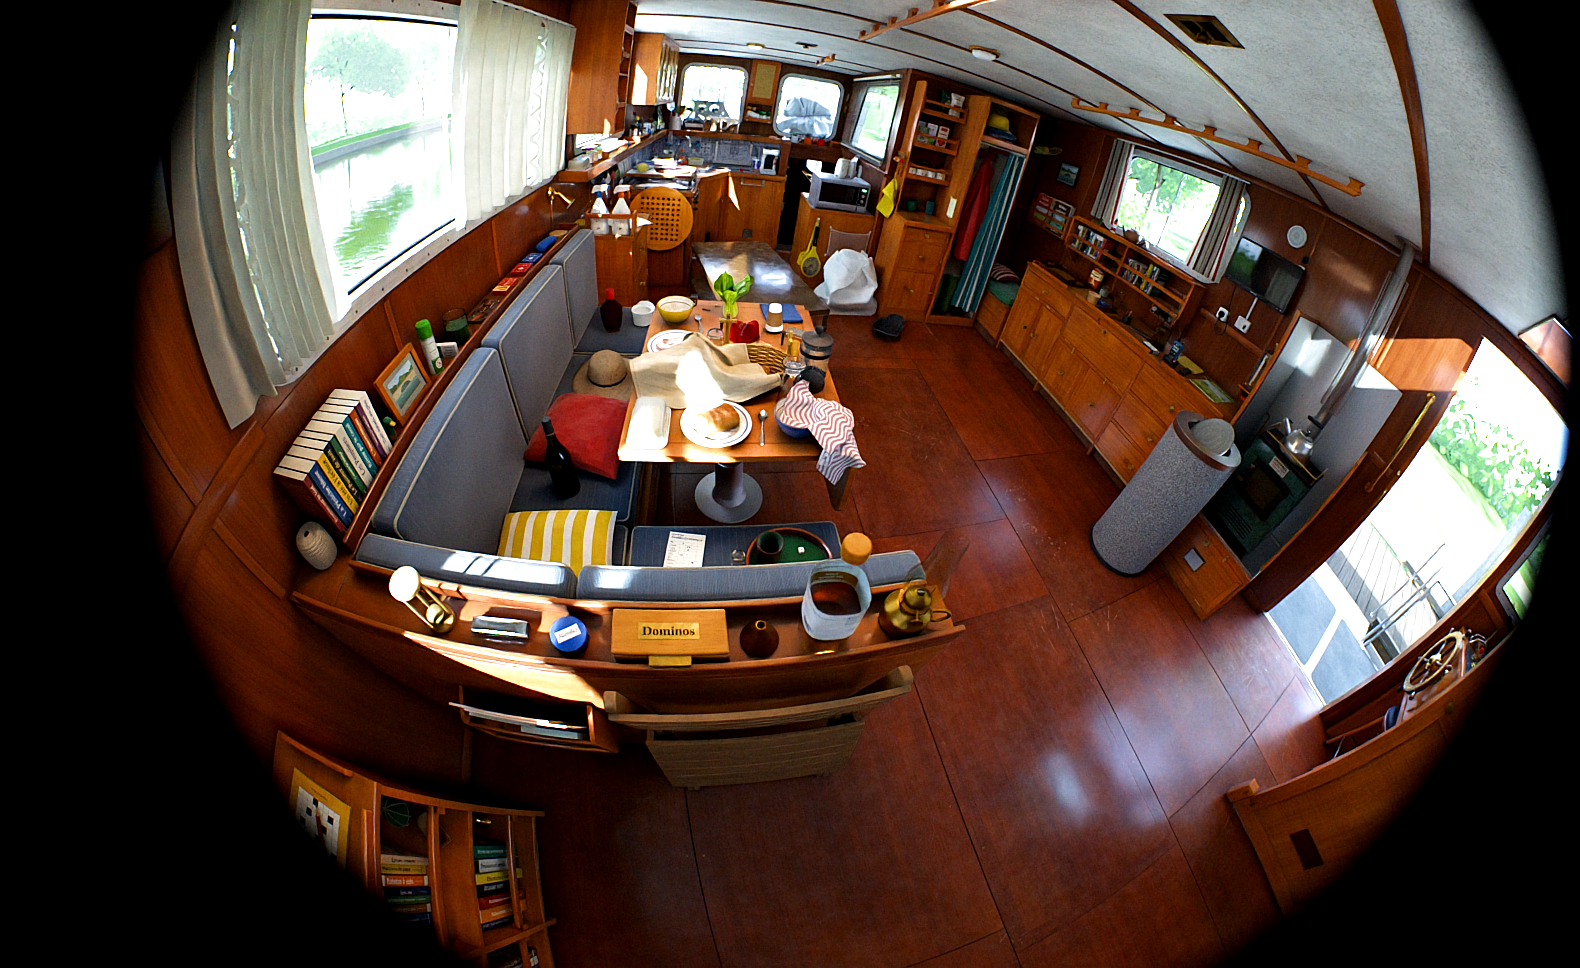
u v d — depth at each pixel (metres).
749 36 2.459
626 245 2.019
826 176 3.375
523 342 1.141
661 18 1.885
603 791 0.693
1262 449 1.358
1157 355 2.099
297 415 0.359
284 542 0.270
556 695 0.499
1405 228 0.656
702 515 1.670
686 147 4.109
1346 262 1.172
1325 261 1.293
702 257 2.834
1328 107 0.492
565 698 0.513
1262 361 1.597
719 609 0.545
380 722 0.336
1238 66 0.634
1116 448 2.282
